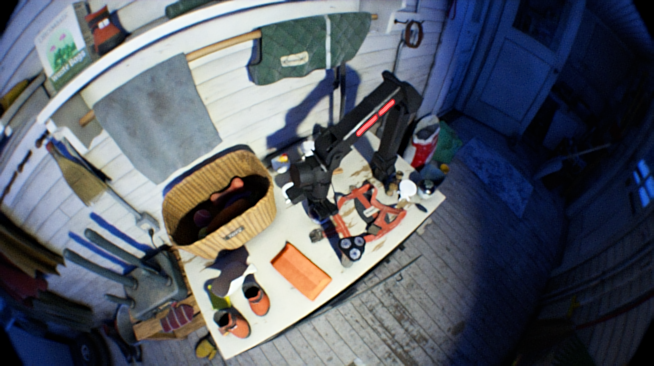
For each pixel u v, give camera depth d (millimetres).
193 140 496
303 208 737
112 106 284
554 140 1809
